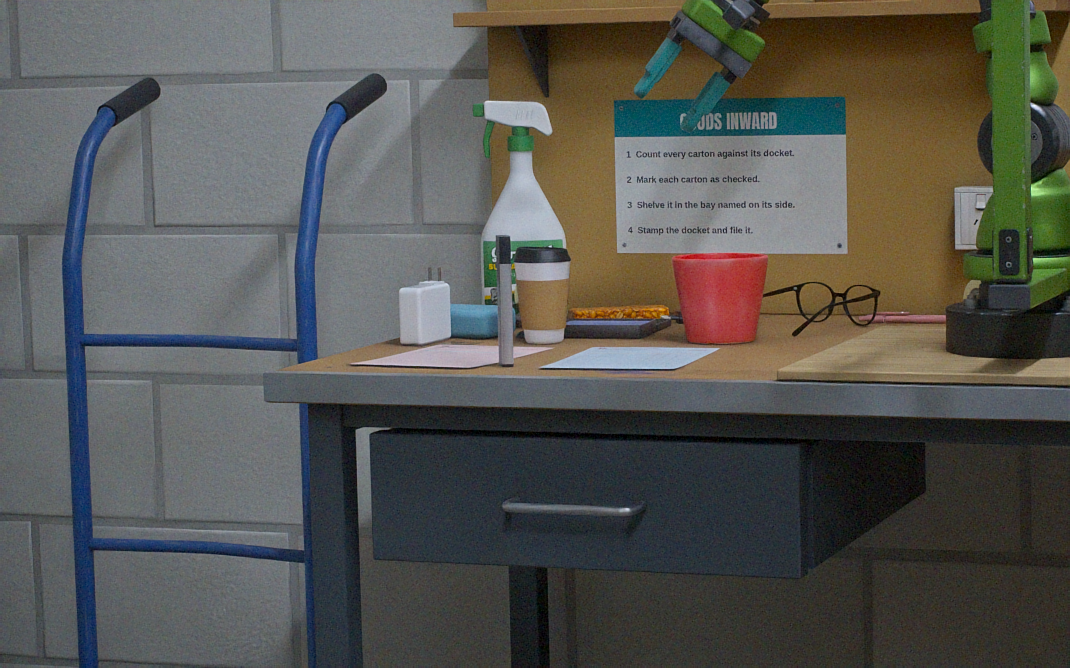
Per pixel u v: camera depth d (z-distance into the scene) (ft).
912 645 11.612
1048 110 9.521
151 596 12.839
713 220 11.585
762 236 11.520
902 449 10.742
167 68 12.540
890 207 11.323
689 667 11.965
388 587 12.421
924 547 11.558
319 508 10.067
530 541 9.813
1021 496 11.399
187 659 12.807
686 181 11.609
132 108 12.122
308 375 9.875
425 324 10.686
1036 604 11.414
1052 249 9.522
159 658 12.857
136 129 12.628
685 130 10.575
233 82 12.440
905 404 9.138
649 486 9.639
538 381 9.575
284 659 12.634
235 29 12.405
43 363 12.913
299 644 12.608
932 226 11.271
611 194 11.730
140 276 12.695
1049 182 9.525
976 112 11.163
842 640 11.719
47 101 12.771
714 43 10.447
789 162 11.448
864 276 11.389
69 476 12.924
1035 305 9.012
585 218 11.781
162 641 12.843
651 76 10.480
